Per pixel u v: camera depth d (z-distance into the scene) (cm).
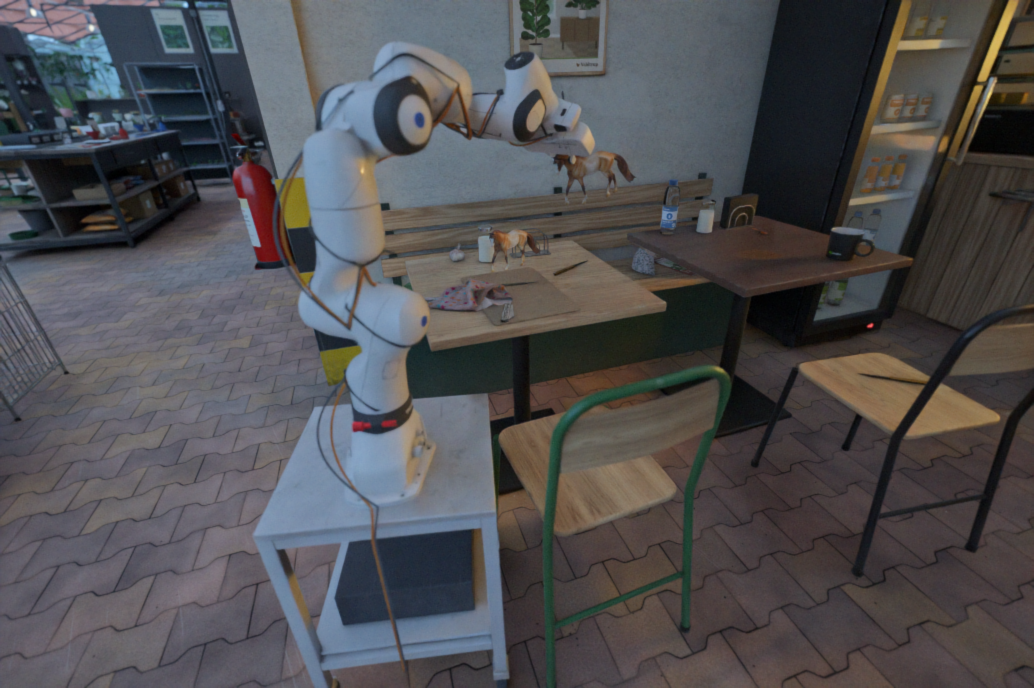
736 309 188.2
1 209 429.1
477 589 113.8
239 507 167.7
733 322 191.0
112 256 444.6
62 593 141.6
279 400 225.7
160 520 164.1
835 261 158.6
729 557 143.8
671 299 233.9
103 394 235.8
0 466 192.0
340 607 104.2
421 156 207.4
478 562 120.2
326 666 102.6
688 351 253.1
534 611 130.8
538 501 107.1
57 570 148.6
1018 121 231.3
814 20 208.3
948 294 264.6
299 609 93.5
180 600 137.8
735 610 129.5
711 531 152.1
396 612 106.9
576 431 81.3
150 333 295.6
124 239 461.7
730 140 250.5
